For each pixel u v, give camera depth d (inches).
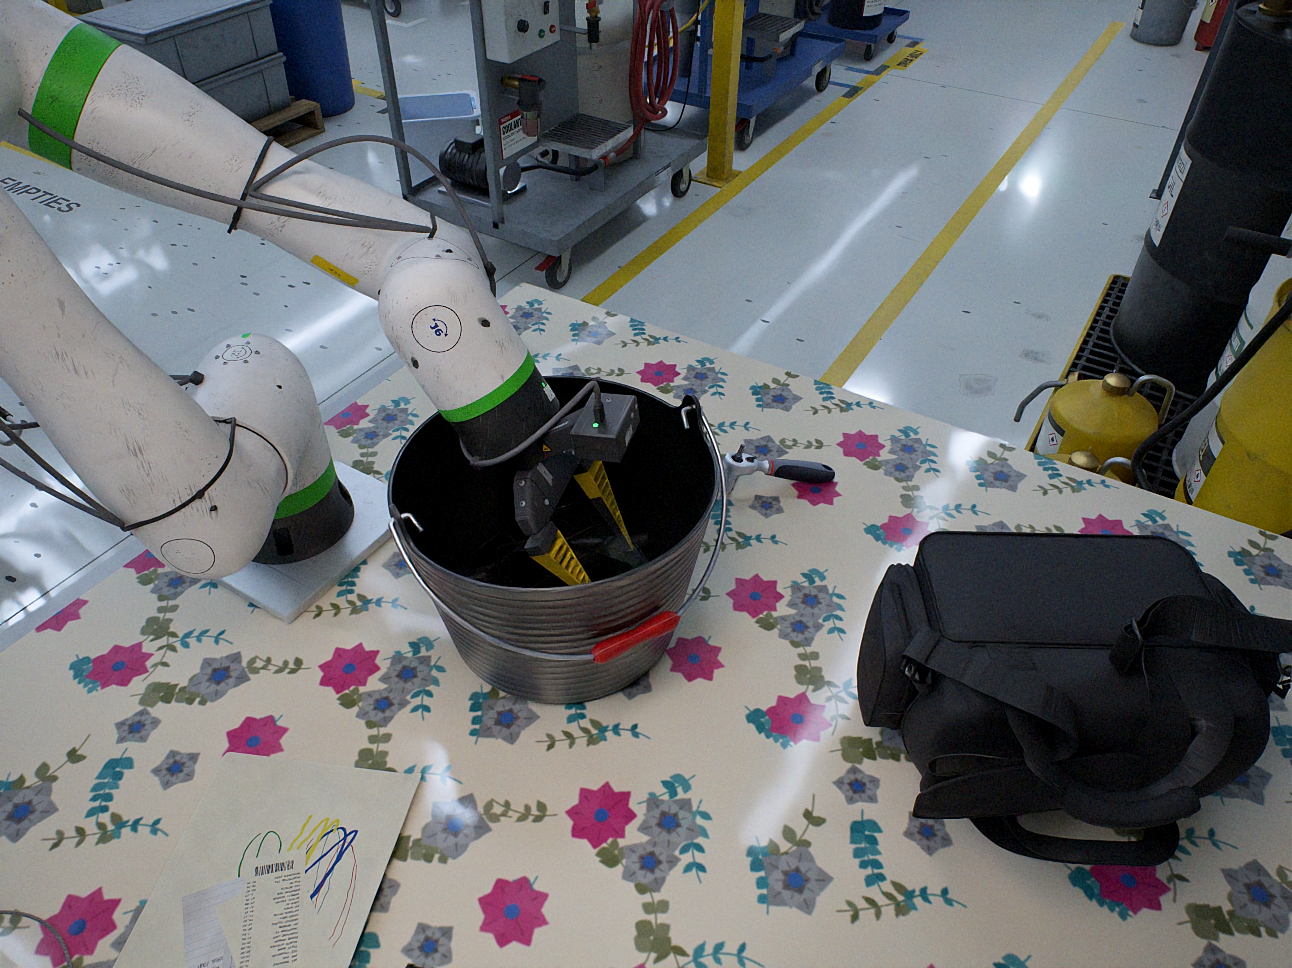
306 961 32.46
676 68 134.80
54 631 43.21
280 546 45.73
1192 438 89.47
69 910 33.79
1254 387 65.71
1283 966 32.57
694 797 37.20
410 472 39.66
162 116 32.97
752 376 58.36
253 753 38.56
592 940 33.10
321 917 33.62
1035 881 34.75
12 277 29.30
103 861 35.14
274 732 39.30
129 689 40.86
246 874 34.73
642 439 43.28
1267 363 64.37
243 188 34.65
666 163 140.44
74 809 36.69
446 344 33.23
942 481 51.19
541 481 37.35
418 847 35.61
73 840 35.74
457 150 129.76
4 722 39.59
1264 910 34.00
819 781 37.74
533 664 37.42
